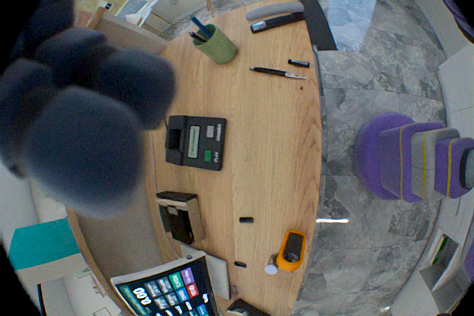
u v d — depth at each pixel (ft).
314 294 3.074
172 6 3.683
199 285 0.953
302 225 0.943
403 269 1.847
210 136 1.083
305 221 0.934
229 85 1.105
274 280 1.046
